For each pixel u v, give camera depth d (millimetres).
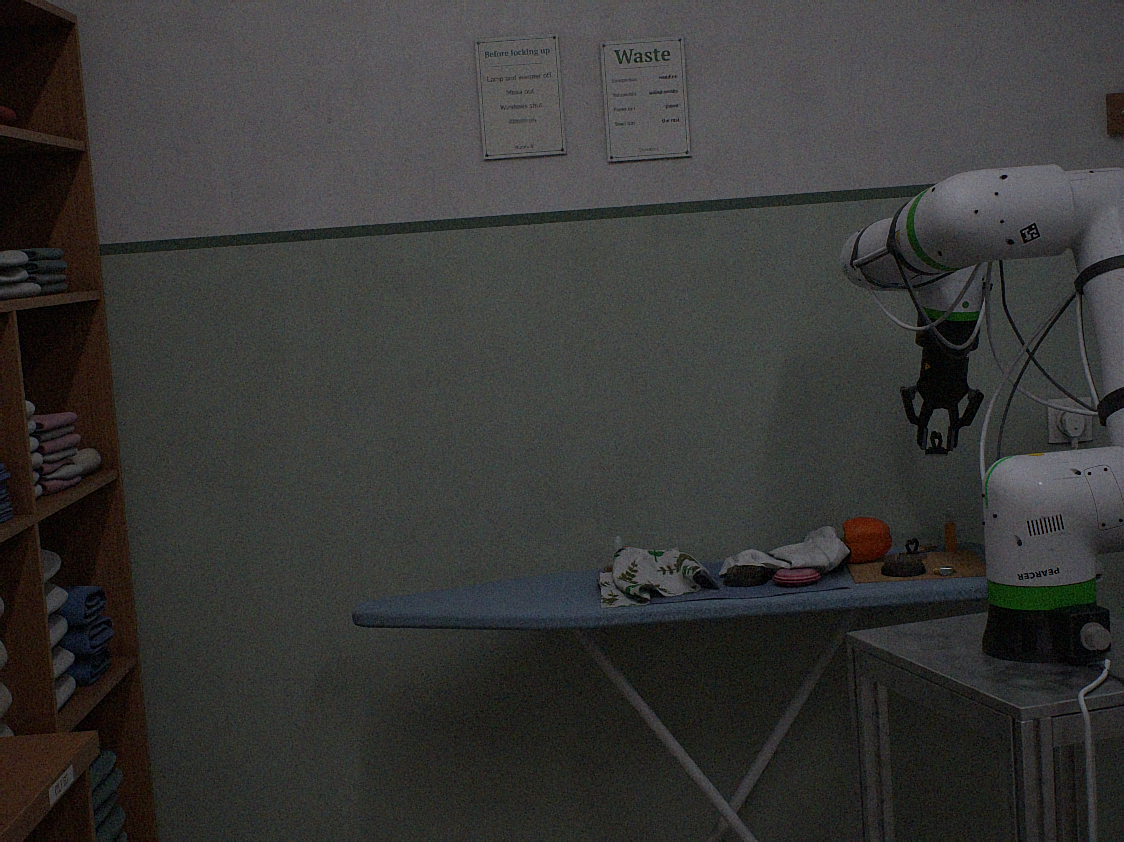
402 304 3188
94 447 3180
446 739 3272
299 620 3247
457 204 3171
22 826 1921
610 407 3210
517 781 3281
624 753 3276
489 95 3146
